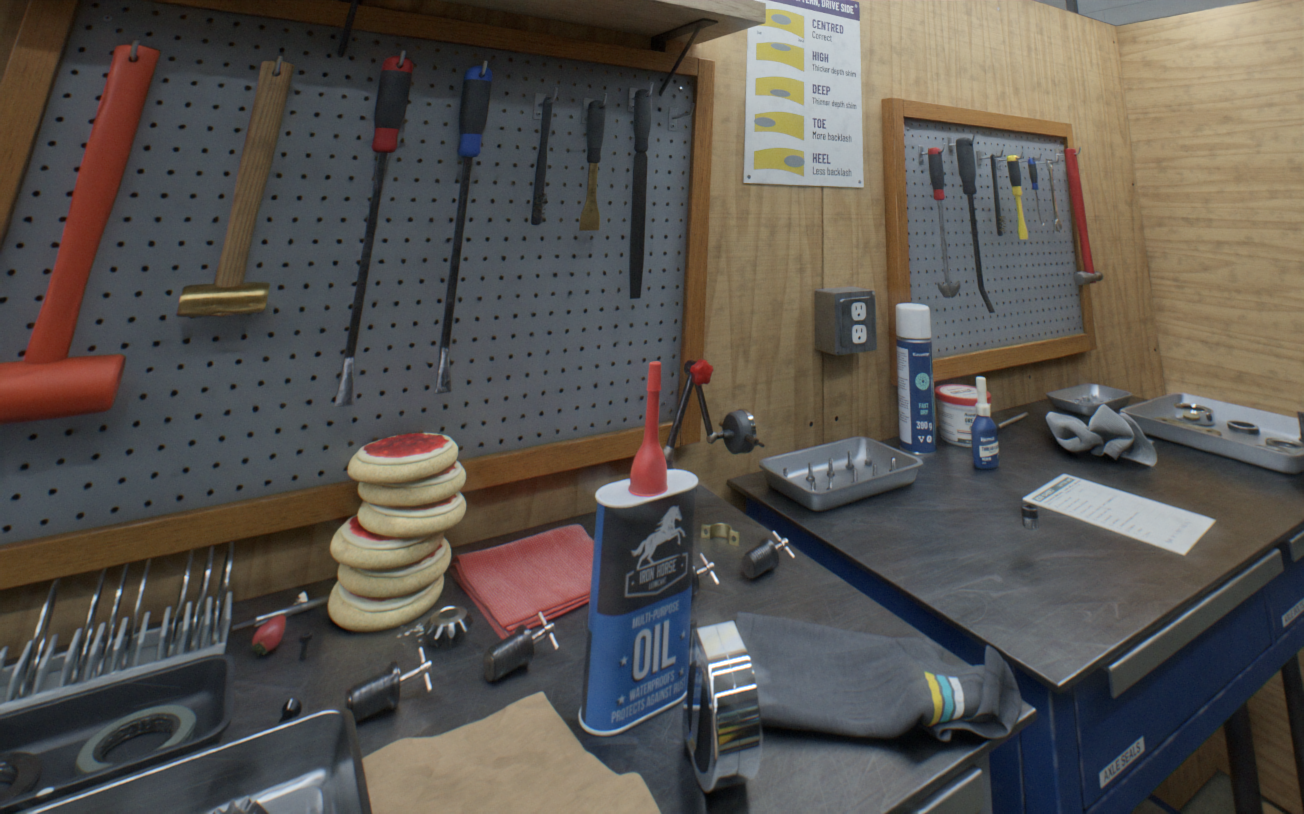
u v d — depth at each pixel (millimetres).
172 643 609
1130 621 729
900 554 854
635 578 595
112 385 640
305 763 508
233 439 735
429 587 723
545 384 929
